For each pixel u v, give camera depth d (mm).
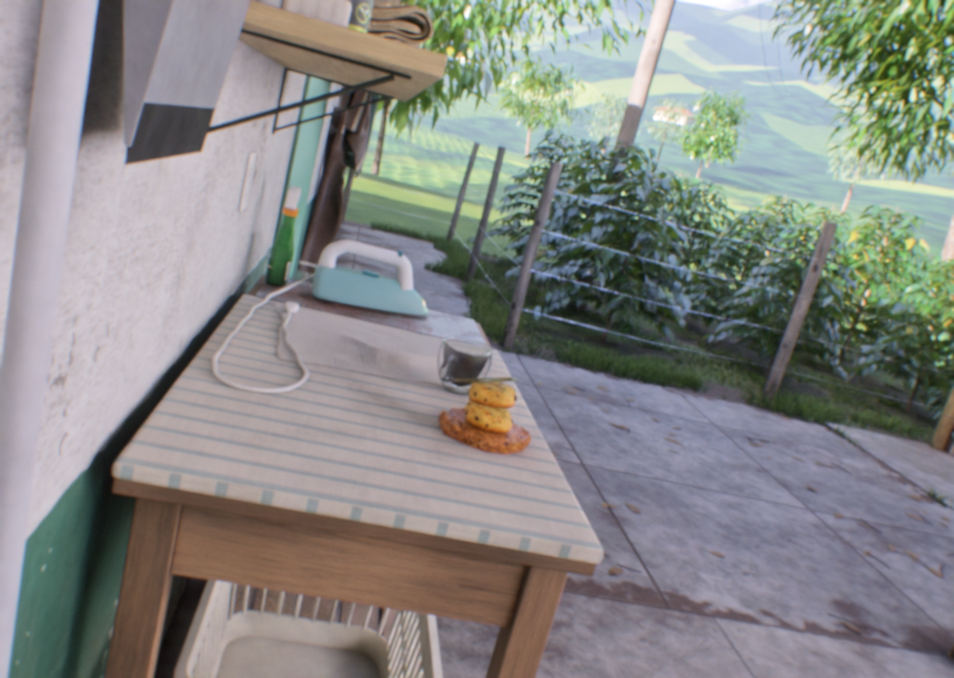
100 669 1229
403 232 10554
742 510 3828
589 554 980
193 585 2174
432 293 7102
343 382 1341
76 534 909
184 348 1338
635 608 2667
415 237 10580
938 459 5913
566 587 2684
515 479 1126
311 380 1310
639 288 6555
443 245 10008
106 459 971
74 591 959
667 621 2639
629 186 6466
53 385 716
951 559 3916
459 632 2280
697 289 8510
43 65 400
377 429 1175
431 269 8326
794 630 2808
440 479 1060
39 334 435
